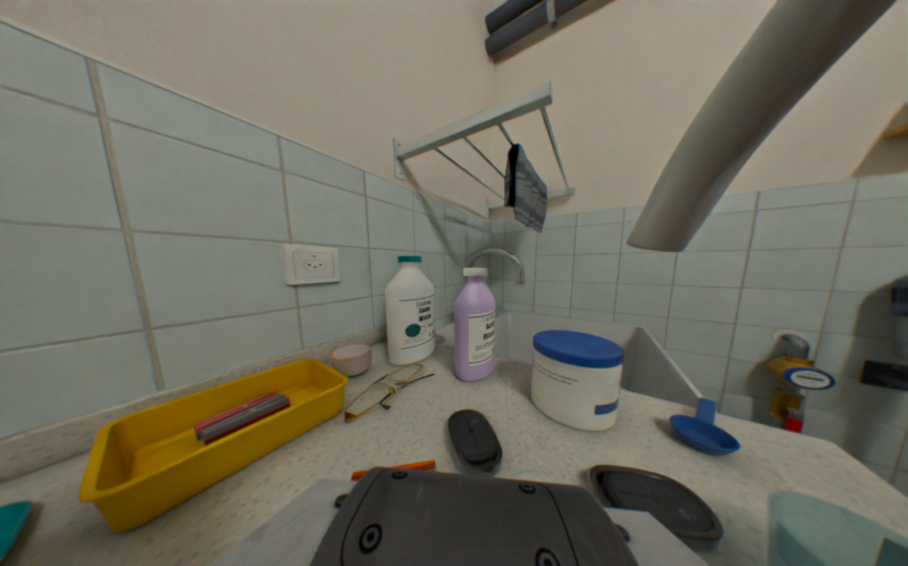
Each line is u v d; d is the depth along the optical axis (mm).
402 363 390
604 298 827
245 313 315
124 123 225
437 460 203
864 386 546
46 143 194
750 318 635
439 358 423
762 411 644
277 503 167
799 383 546
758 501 167
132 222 233
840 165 529
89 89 208
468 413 250
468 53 773
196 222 270
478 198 915
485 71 890
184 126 257
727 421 251
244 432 187
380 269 512
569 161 837
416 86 571
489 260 1056
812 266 567
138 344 241
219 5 275
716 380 689
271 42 320
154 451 211
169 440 223
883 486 178
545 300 947
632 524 73
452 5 676
